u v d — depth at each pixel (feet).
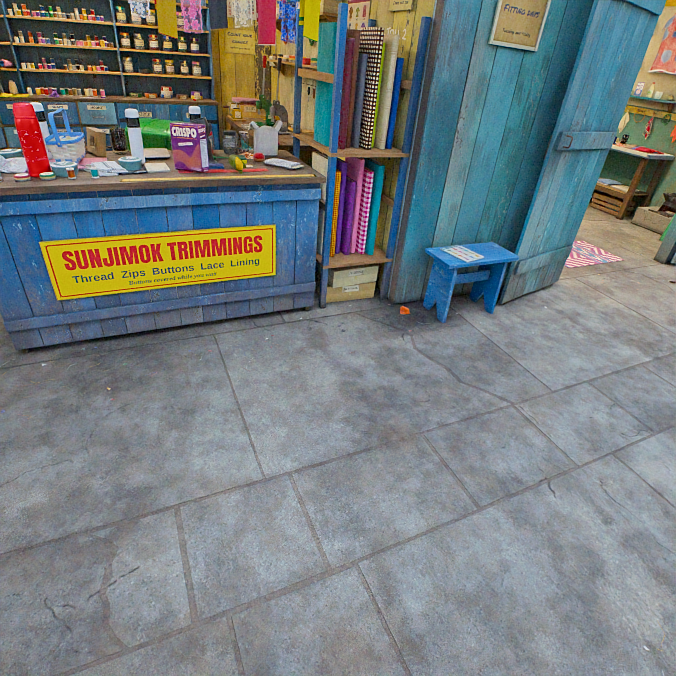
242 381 6.853
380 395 6.866
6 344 7.075
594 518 5.246
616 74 7.953
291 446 5.823
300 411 6.403
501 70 7.387
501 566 4.637
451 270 8.386
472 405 6.855
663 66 15.927
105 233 6.721
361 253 9.099
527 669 3.816
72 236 6.239
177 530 4.671
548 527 5.092
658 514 5.362
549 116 8.360
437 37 6.705
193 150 6.633
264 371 7.113
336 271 8.832
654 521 5.269
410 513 5.111
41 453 5.324
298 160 8.225
